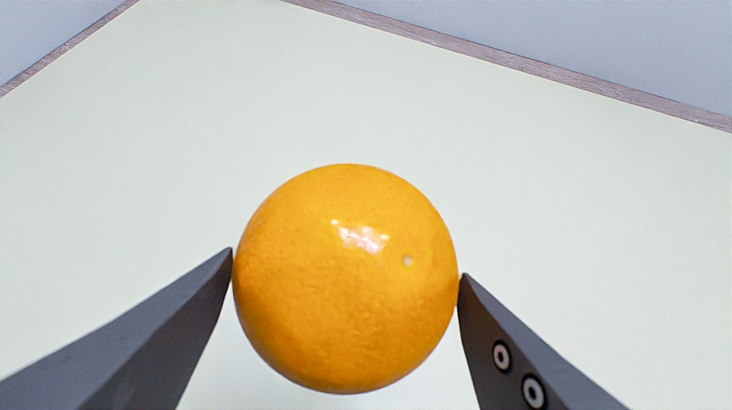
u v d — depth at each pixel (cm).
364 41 53.2
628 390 30.1
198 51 47.5
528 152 44.4
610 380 30.4
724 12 43.9
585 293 34.6
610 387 30.1
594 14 48.4
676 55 49.4
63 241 31.4
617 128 49.0
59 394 5.2
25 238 31.2
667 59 50.1
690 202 42.9
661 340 32.9
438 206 38.2
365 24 56.0
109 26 48.2
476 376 9.7
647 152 47.0
